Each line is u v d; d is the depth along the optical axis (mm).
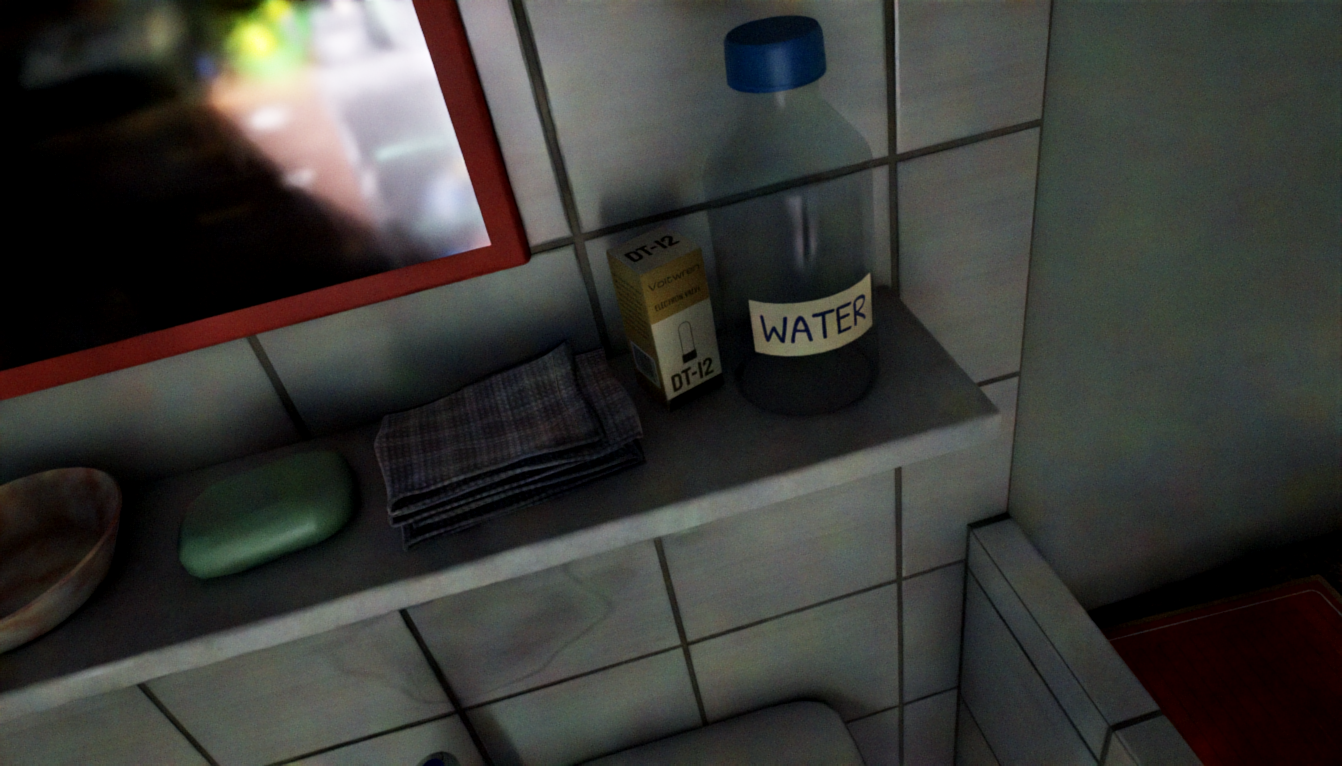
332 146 335
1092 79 416
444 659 532
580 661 562
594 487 360
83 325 353
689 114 373
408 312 396
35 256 333
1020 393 525
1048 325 499
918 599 606
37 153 313
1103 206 460
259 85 317
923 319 465
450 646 527
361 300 375
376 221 356
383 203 352
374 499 376
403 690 540
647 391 403
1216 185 469
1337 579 657
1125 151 443
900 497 544
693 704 616
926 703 686
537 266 398
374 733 558
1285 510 662
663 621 558
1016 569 534
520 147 365
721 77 367
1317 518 678
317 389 408
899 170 412
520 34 341
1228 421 585
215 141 325
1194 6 406
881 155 405
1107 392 542
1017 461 559
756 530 529
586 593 527
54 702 328
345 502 358
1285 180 478
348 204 349
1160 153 449
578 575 517
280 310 369
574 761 623
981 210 434
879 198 418
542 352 424
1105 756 462
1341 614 619
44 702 327
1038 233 460
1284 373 570
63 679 324
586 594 527
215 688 503
